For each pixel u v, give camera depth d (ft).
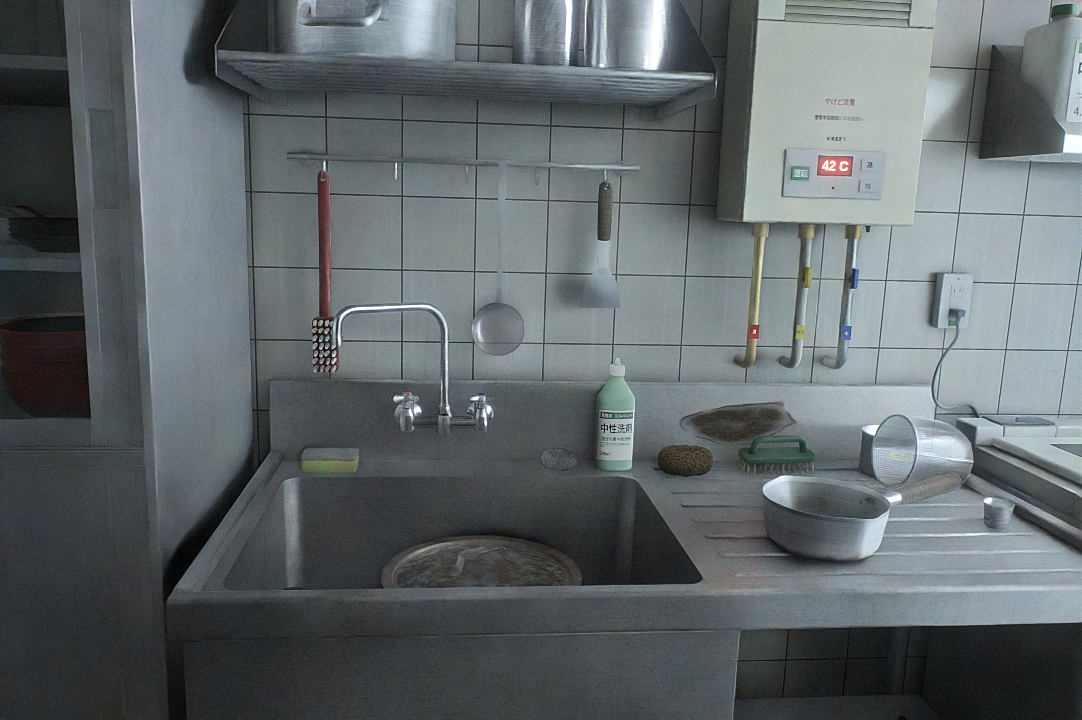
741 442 6.231
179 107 4.262
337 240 5.791
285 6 4.552
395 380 5.948
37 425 3.958
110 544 4.093
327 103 5.624
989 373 6.424
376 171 5.733
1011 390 6.466
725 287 6.108
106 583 4.126
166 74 4.060
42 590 4.102
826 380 6.310
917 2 5.305
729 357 6.207
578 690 3.979
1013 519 5.198
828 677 6.769
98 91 3.722
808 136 5.393
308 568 5.707
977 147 6.096
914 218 6.148
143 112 3.760
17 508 4.019
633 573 5.773
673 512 5.145
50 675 4.184
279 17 4.620
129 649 4.198
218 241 5.015
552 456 5.845
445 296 5.930
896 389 6.270
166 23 4.052
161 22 3.982
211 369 4.895
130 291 3.888
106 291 3.878
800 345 5.950
